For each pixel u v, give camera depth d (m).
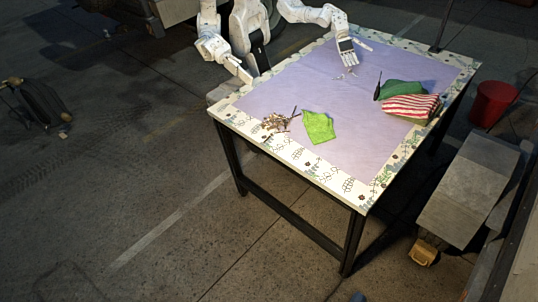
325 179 1.029
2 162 2.299
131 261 1.644
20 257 1.704
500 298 0.791
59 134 2.476
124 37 3.800
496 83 2.084
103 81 3.051
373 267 1.529
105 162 2.209
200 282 1.538
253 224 1.755
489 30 3.236
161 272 1.589
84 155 2.281
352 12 3.805
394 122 1.205
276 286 1.498
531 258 0.731
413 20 3.525
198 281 1.542
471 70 1.430
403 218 1.711
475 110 2.147
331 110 1.284
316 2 4.134
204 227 1.764
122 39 3.760
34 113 2.513
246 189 1.869
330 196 1.054
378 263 1.541
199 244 1.689
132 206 1.908
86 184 2.069
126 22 2.597
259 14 1.629
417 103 1.174
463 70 1.435
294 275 1.530
